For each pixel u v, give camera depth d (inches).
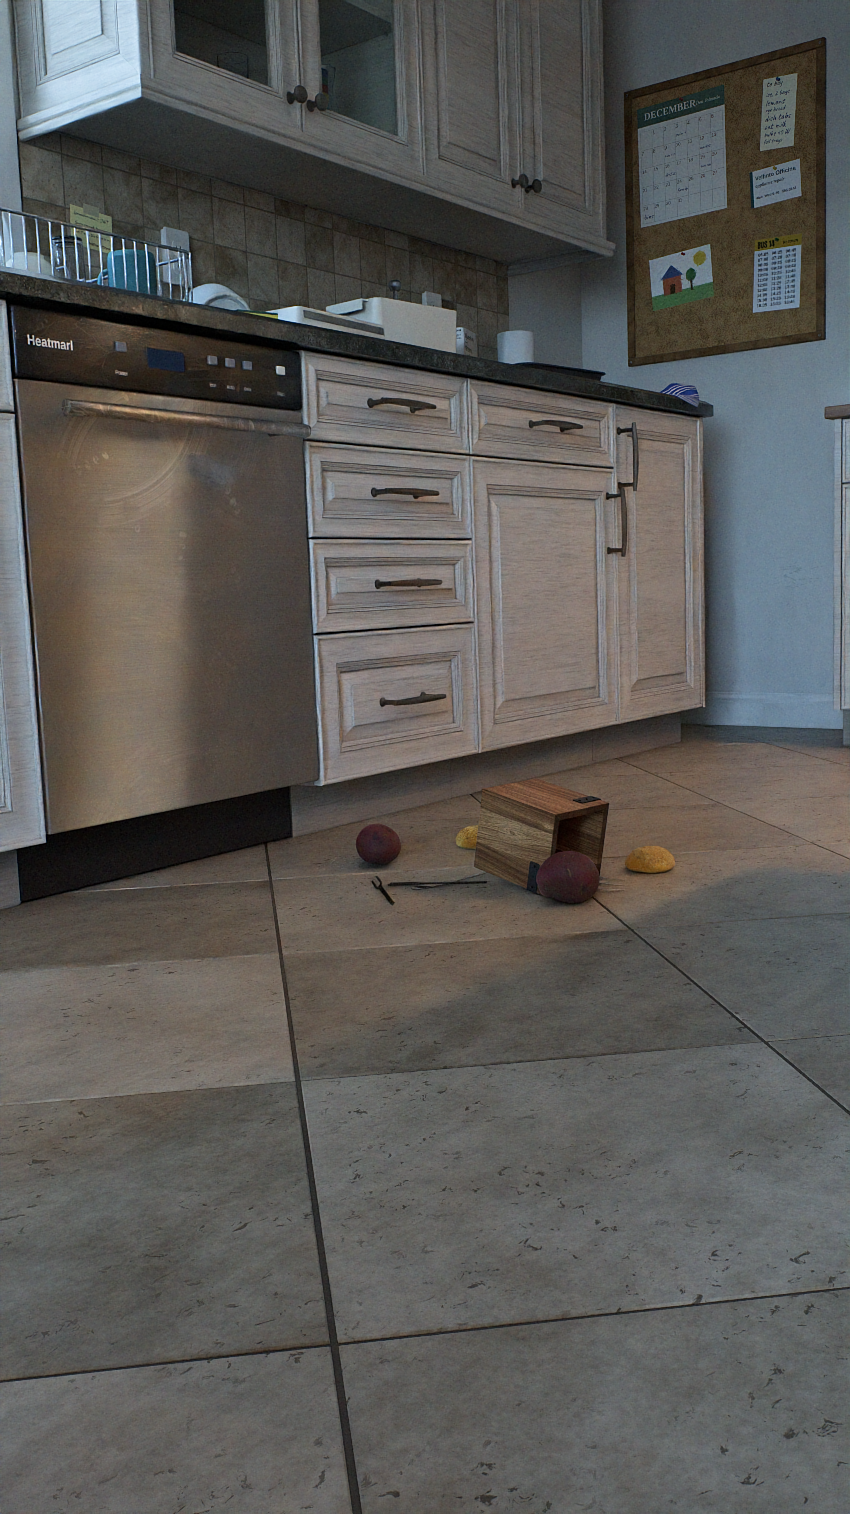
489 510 113.13
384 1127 45.68
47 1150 44.77
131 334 81.53
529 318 160.13
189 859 91.65
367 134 114.60
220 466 87.94
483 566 112.28
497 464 113.17
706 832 96.04
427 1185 41.14
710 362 160.07
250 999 60.57
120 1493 27.51
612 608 129.73
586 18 141.27
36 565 77.05
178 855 90.84
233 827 94.82
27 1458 28.74
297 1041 54.72
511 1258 36.51
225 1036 55.63
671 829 97.67
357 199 126.66
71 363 78.16
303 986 62.29
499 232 140.45
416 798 111.42
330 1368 31.65
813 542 155.42
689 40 156.65
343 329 106.06
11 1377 31.83
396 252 139.28
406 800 110.37
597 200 144.97
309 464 94.62
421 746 106.82
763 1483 27.11
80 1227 39.21
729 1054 51.42
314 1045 54.16
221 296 101.91
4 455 75.18
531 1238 37.58
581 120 141.89
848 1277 34.89
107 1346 32.93
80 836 84.25
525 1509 26.61
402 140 118.48
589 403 124.42
